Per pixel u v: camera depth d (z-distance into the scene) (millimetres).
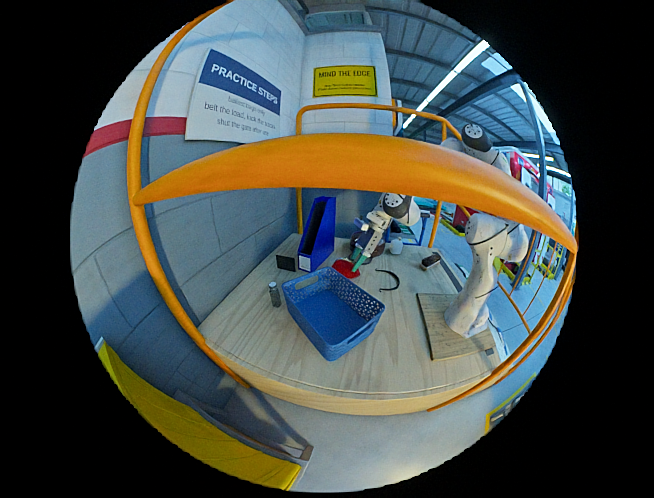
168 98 148
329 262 828
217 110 337
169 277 302
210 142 381
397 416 366
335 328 451
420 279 670
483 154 277
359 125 944
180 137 261
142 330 164
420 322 443
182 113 227
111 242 110
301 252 757
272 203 874
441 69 1089
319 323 469
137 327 150
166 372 182
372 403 252
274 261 823
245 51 279
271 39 341
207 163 74
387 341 396
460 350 282
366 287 643
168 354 226
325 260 846
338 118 954
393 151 53
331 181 67
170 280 305
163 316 256
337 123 972
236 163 69
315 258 736
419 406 276
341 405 307
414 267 768
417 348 352
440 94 1893
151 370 127
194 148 327
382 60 631
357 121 934
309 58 733
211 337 362
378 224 545
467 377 190
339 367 330
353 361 346
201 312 417
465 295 351
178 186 87
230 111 394
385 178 59
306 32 527
